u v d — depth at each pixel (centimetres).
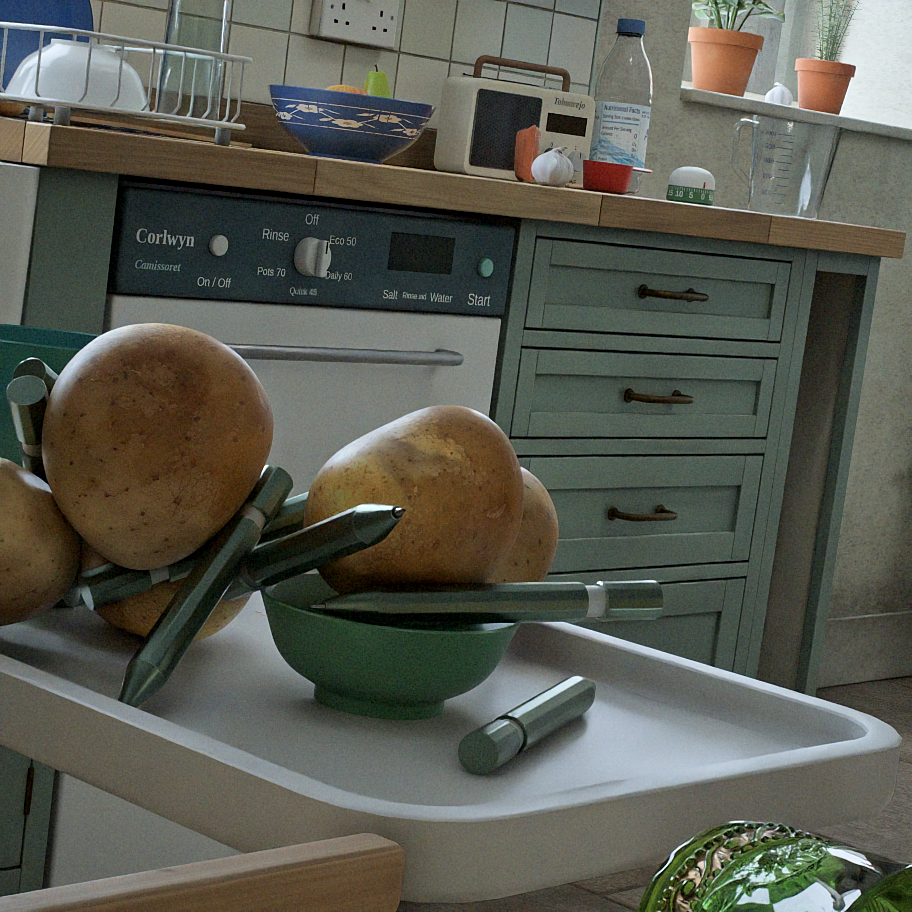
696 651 316.7
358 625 73.7
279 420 250.8
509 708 80.1
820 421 336.6
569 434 287.3
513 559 84.7
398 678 74.6
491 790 69.2
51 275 225.2
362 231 254.3
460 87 330.8
